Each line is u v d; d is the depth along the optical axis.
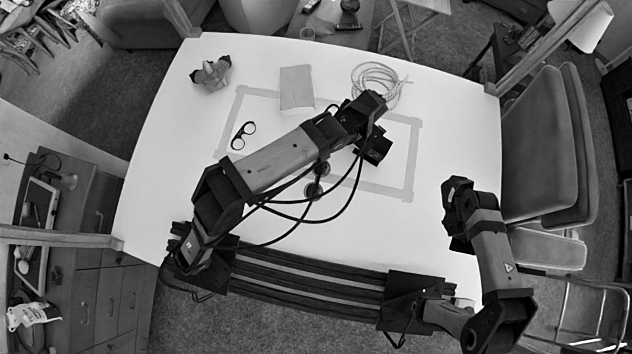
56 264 0.667
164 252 0.768
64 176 0.682
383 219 0.791
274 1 1.552
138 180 0.820
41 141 0.797
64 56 1.920
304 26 1.355
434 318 0.486
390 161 0.829
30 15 1.193
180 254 0.582
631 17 1.144
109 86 1.781
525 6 1.667
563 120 0.568
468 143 0.844
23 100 1.827
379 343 1.380
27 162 0.713
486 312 0.306
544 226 0.717
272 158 0.420
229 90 0.889
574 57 1.895
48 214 0.668
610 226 1.486
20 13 1.243
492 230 0.382
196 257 0.491
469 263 0.756
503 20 1.941
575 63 1.875
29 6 1.218
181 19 0.835
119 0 1.363
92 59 1.870
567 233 1.070
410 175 0.819
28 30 1.524
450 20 1.899
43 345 0.567
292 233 0.783
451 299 0.727
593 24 0.579
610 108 1.675
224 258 0.722
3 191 0.607
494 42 1.272
